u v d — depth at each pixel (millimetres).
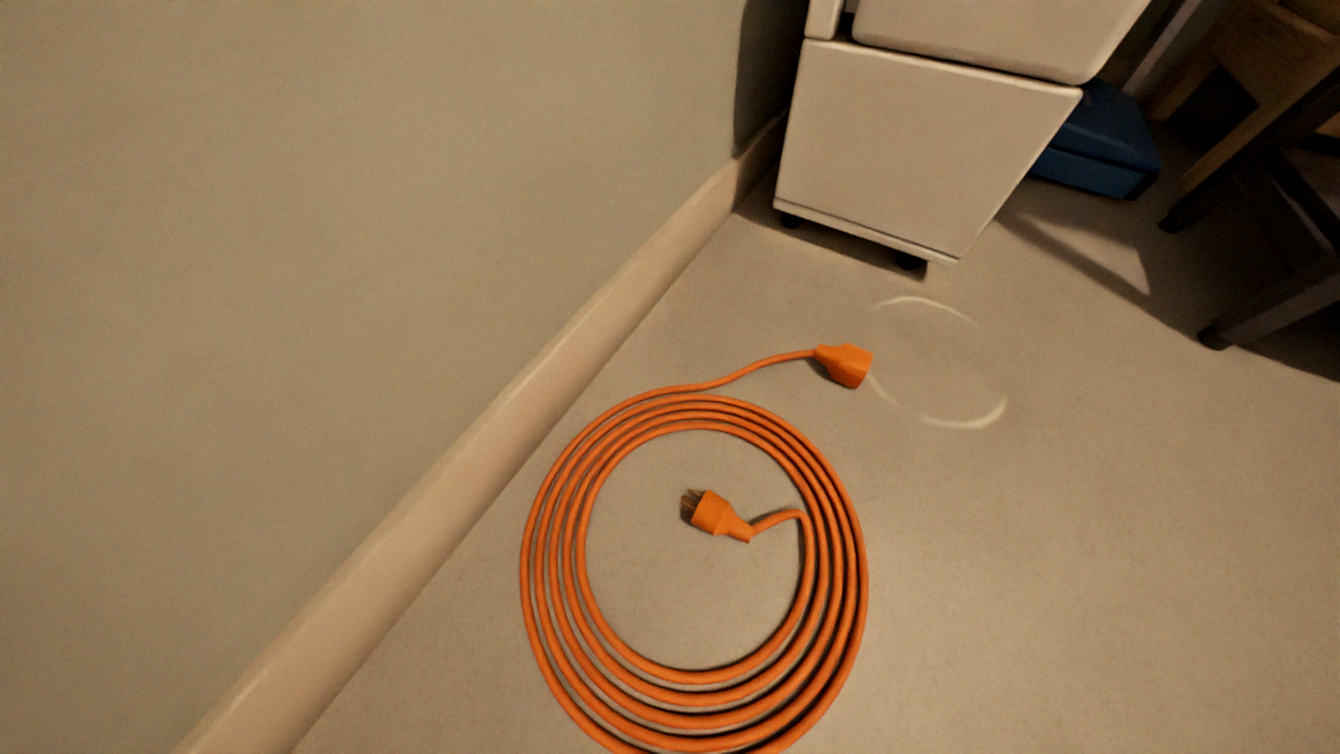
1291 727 234
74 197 100
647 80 307
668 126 363
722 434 382
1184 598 283
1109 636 272
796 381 416
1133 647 267
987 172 361
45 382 108
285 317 160
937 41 309
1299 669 252
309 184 149
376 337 202
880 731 248
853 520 324
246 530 179
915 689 260
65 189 98
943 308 473
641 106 315
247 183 132
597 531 331
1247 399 387
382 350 208
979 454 362
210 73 113
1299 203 385
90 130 98
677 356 438
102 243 108
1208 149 727
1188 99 802
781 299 486
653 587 305
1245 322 389
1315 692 244
